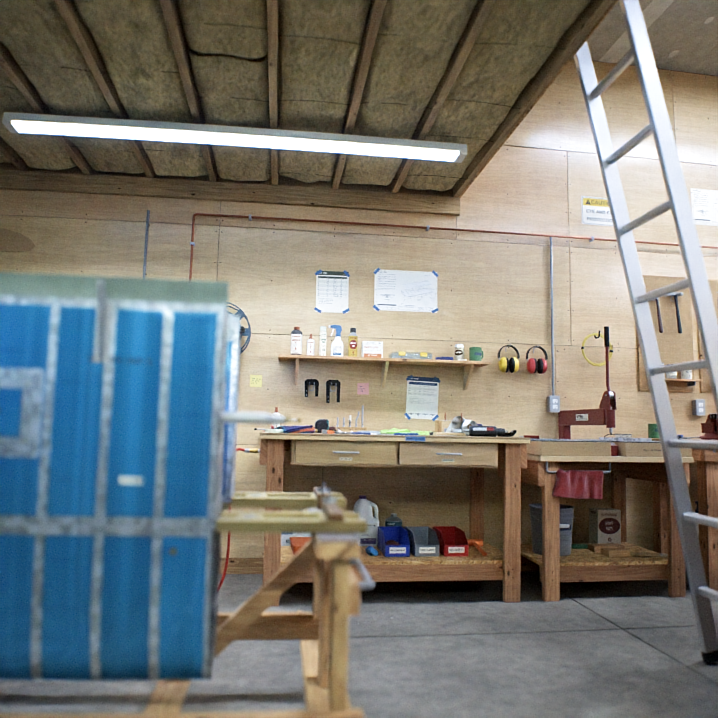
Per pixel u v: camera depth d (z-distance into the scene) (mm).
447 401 4157
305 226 4164
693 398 4384
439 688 2222
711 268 4512
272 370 4035
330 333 4108
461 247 4285
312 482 3990
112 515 1507
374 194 4204
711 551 3596
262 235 4121
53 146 3601
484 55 2660
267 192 4113
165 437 1542
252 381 4010
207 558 1524
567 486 3418
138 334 1561
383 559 3384
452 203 4266
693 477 4320
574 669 2411
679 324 4332
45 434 1507
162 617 1500
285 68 2820
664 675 2347
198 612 1511
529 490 4162
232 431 2055
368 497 4025
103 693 2098
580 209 4428
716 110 4663
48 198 3972
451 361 3982
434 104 3045
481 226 4320
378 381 4114
